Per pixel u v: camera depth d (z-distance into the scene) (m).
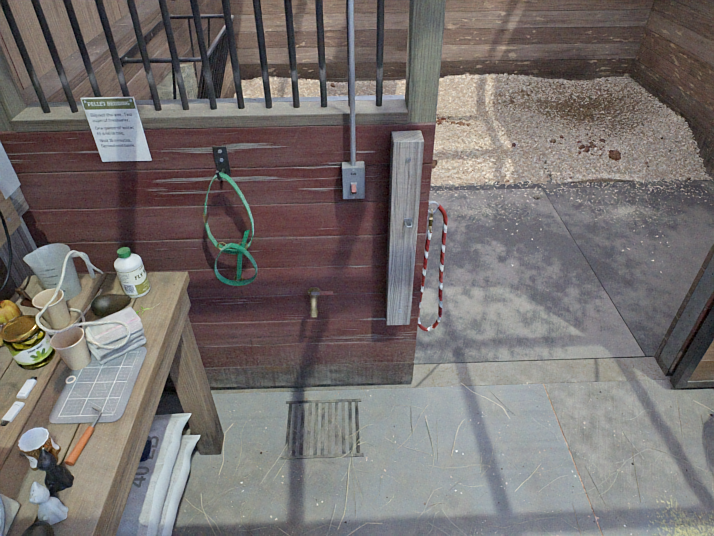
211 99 1.562
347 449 2.144
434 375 2.448
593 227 3.417
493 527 1.890
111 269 1.896
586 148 4.033
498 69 4.906
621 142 4.144
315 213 1.774
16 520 1.032
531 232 3.375
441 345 2.598
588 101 4.846
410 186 1.628
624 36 4.754
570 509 1.940
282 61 4.791
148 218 1.763
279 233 1.822
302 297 2.016
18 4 1.722
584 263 3.115
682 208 3.596
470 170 3.957
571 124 4.493
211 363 2.240
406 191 1.639
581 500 1.966
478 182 3.897
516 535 1.866
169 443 1.743
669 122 4.195
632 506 1.946
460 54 4.807
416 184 1.624
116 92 2.188
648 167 3.992
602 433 2.195
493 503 1.960
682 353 2.310
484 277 3.017
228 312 2.052
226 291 1.983
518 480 2.032
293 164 1.654
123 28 2.363
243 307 2.038
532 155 4.062
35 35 1.815
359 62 4.832
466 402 2.326
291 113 1.555
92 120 1.534
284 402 2.332
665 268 3.072
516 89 4.812
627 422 2.237
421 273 1.960
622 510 1.935
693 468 2.065
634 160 4.021
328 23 4.598
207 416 1.960
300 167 1.663
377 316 2.095
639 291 2.911
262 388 2.390
